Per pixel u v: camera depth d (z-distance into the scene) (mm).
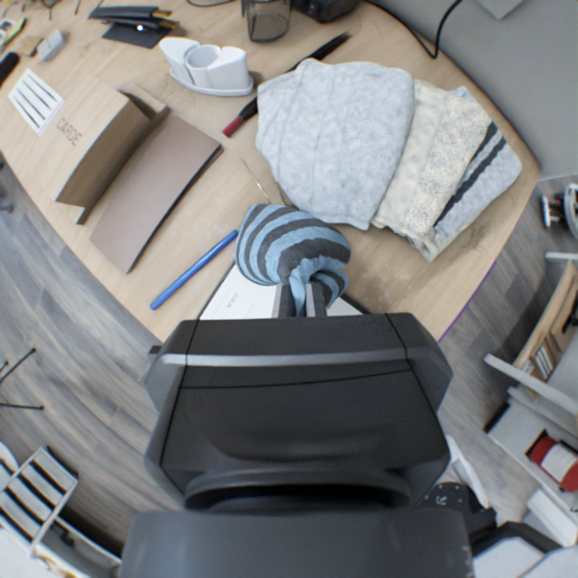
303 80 289
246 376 88
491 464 1522
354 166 282
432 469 58
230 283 353
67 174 238
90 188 292
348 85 267
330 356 91
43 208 324
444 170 265
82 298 1221
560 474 653
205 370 90
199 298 357
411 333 97
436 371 93
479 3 170
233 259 353
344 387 81
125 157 317
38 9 218
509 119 341
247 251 257
